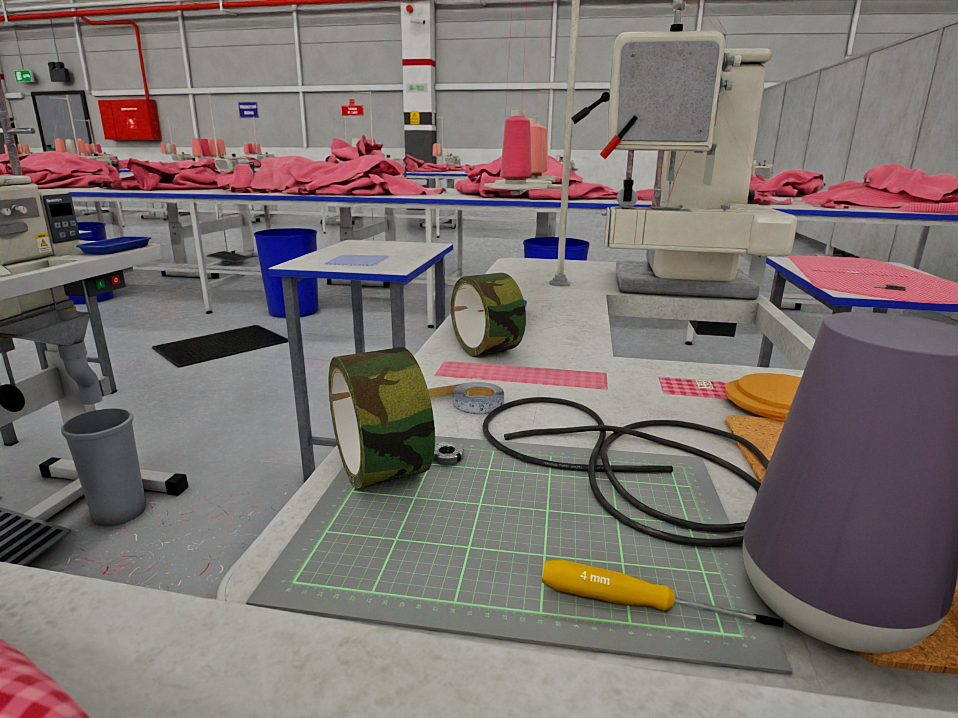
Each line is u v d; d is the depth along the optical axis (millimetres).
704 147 803
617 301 1063
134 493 1620
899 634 274
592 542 382
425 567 358
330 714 223
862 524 267
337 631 262
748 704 228
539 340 800
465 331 763
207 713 222
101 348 2392
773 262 1769
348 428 474
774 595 304
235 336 3221
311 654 250
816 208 2891
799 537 288
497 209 3126
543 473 464
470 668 244
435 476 458
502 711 225
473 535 388
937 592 270
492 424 553
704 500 430
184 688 232
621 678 240
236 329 3344
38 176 3813
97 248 1405
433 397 607
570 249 3124
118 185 3685
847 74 5834
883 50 5114
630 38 774
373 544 378
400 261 1683
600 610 325
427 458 423
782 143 7723
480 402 570
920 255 3558
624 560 365
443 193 3543
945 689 278
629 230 866
